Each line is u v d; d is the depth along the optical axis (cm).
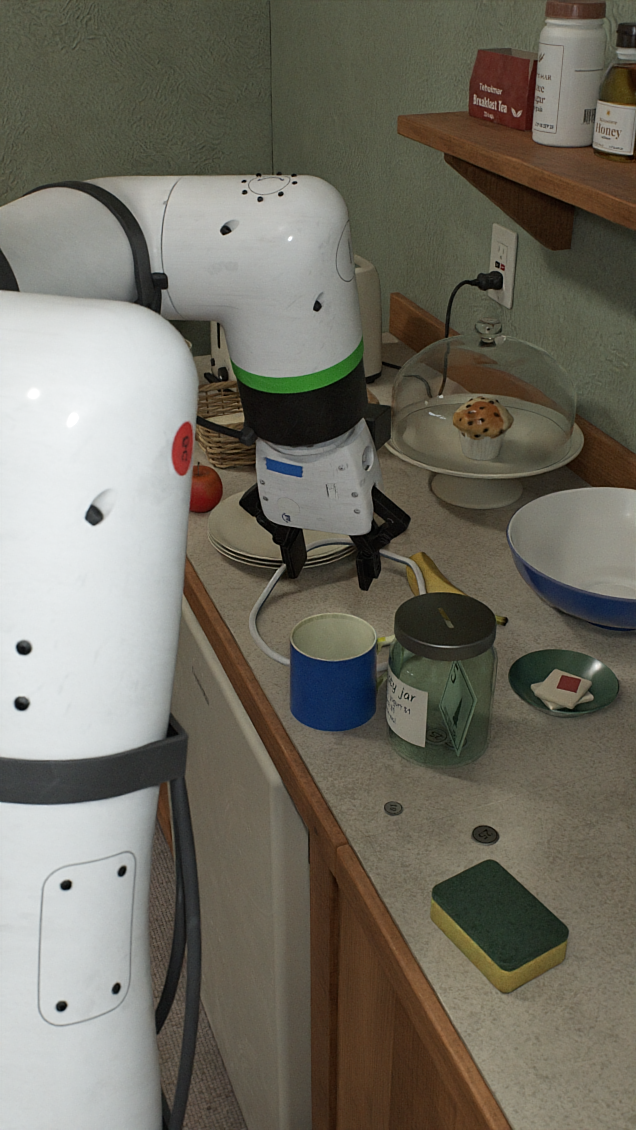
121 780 44.0
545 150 128.9
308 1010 134.2
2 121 241.3
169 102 251.5
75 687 42.2
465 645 101.3
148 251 80.7
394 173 205.8
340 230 80.5
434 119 146.6
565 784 106.2
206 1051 185.5
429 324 198.4
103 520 41.4
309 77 235.5
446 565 140.8
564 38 124.5
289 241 78.8
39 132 244.9
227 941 155.6
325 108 230.3
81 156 250.2
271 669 122.0
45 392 40.0
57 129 245.9
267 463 96.0
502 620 126.9
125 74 245.5
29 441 40.0
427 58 186.1
